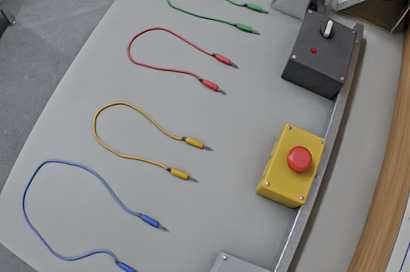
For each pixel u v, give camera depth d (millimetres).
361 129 627
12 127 1412
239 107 633
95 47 667
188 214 567
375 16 725
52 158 589
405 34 701
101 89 637
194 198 576
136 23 689
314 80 609
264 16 705
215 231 558
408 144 516
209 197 577
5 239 532
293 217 551
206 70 657
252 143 611
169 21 692
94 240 545
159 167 592
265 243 554
